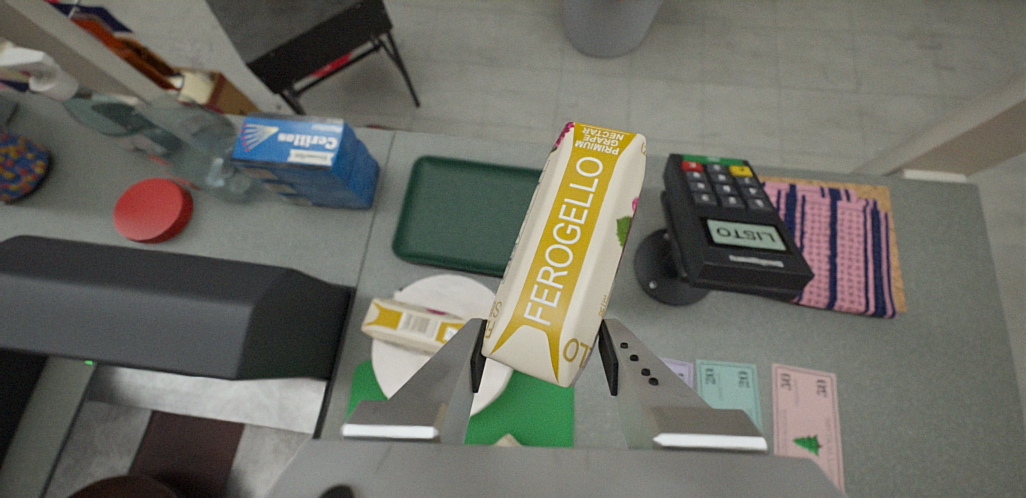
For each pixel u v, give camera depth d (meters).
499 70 1.746
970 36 1.670
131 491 0.430
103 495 0.422
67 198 0.560
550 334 0.135
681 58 1.716
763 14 1.758
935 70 1.634
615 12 1.465
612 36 1.589
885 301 0.453
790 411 0.437
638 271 0.485
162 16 1.928
